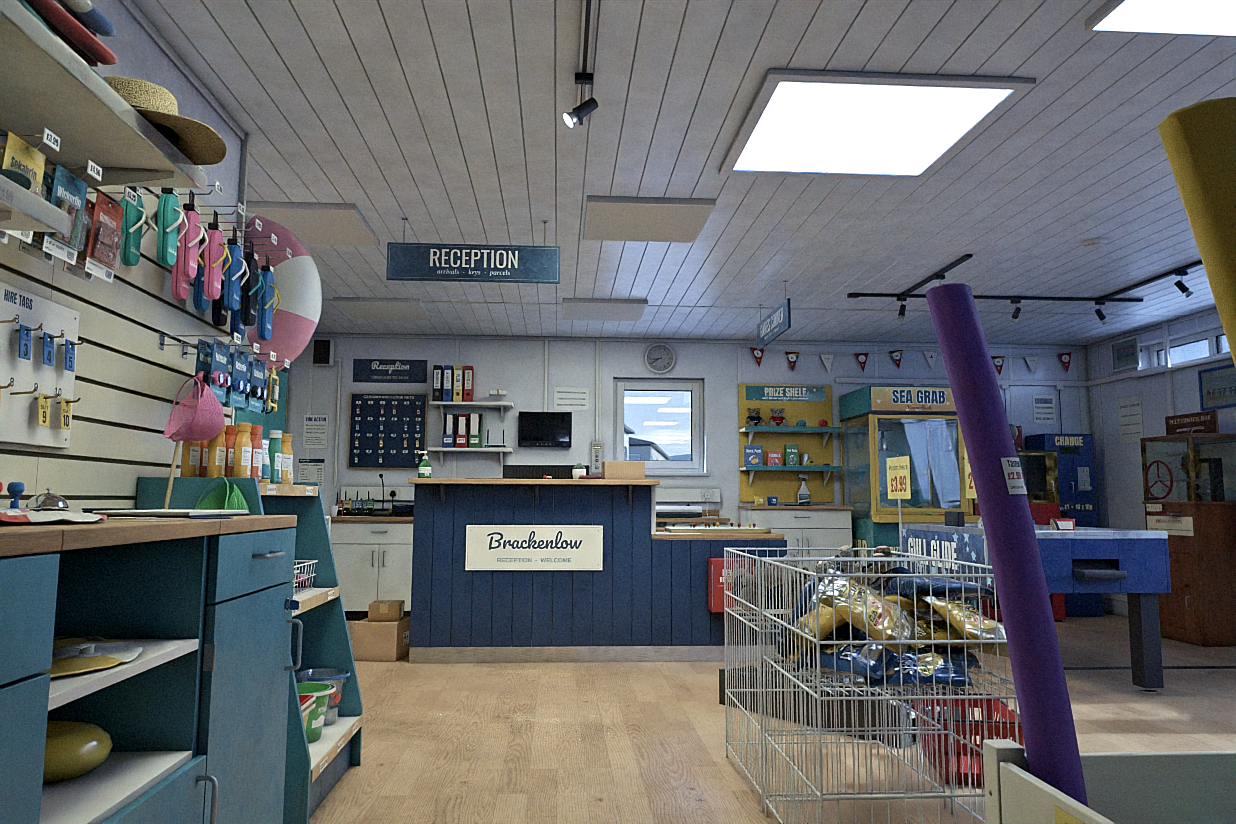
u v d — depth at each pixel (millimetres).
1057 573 4309
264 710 1952
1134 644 4425
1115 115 3208
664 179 3871
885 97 3048
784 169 3715
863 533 7030
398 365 7498
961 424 1250
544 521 5217
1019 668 1155
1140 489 7150
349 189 4015
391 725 3685
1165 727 3715
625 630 5175
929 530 5360
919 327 7134
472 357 7549
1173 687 4520
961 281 5637
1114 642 5963
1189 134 694
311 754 2673
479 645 5113
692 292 5972
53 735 1507
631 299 6182
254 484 2559
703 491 7485
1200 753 1202
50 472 2108
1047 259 5116
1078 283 5674
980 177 3828
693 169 3752
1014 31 2646
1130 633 4457
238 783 1796
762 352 7693
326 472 7362
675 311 6575
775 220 4429
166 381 2726
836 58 2805
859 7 2514
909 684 2202
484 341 7572
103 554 1644
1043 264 5224
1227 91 3016
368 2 2501
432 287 5867
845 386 7729
